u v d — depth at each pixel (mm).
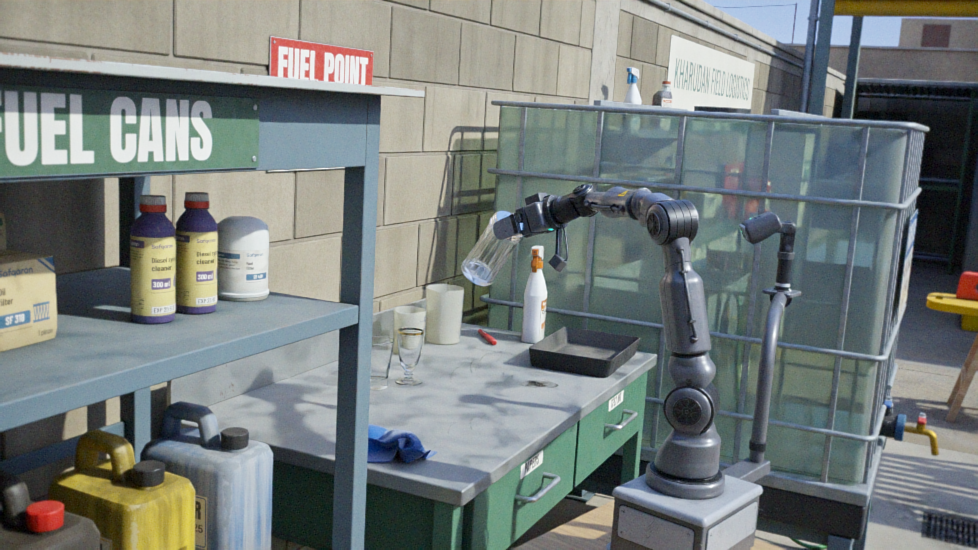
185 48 1929
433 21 2794
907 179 2651
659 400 2815
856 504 2611
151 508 1360
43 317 1211
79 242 1753
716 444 1578
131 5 1795
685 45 5216
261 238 1522
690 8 5235
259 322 1388
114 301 1468
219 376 2033
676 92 5172
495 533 1822
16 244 1635
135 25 1809
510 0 3229
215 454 1537
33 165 963
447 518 1680
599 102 2789
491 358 2540
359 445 1596
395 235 2750
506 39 3242
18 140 945
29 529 1226
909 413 5467
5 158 934
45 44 1645
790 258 1965
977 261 9535
